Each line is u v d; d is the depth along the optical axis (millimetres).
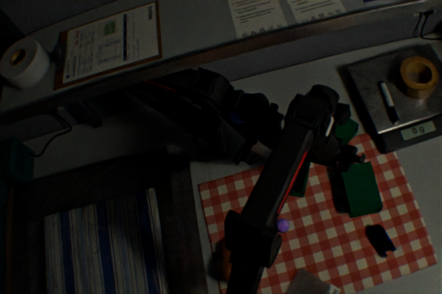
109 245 964
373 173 955
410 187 963
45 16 866
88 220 1007
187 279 941
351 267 912
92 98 1191
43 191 1131
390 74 1067
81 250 976
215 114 829
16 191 1153
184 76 810
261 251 613
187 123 978
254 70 1213
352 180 959
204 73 805
